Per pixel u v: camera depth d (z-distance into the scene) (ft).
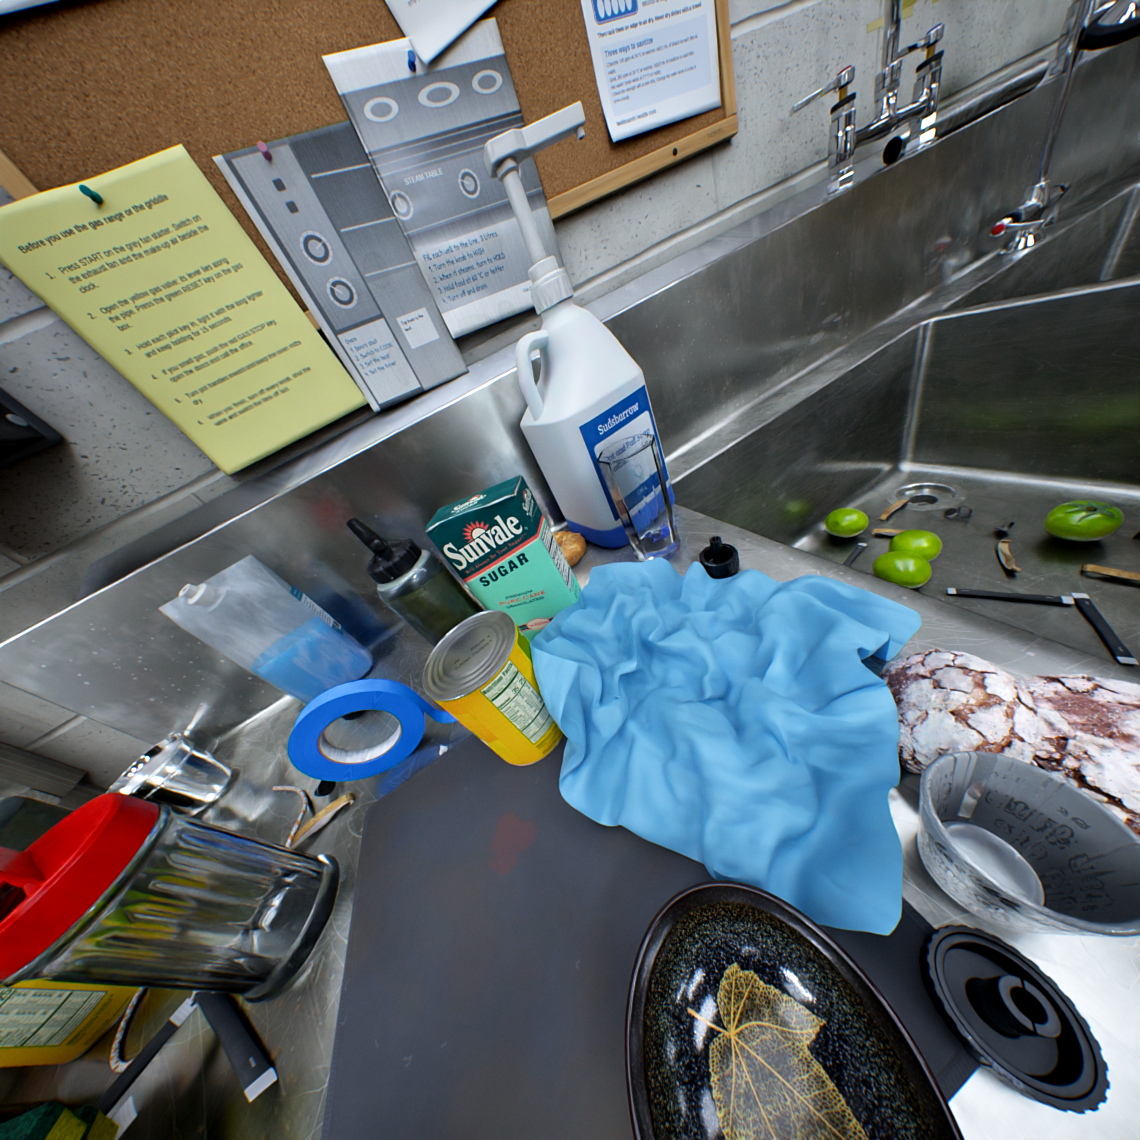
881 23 1.874
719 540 1.026
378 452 1.369
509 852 0.701
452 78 1.303
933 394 2.119
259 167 1.207
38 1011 0.699
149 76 1.058
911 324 2.002
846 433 2.102
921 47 1.709
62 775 1.685
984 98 1.919
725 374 1.882
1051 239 2.156
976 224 2.194
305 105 1.197
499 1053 0.500
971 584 1.665
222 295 1.288
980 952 0.401
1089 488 1.772
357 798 0.987
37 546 1.382
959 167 1.961
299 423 1.508
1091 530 1.523
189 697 1.447
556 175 1.550
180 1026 0.716
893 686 0.579
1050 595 1.493
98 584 1.400
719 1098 0.383
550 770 0.800
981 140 1.948
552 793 0.757
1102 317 1.497
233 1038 0.639
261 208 1.244
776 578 0.978
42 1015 0.702
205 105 1.117
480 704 0.680
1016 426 1.894
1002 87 1.910
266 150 1.172
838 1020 0.380
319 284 1.375
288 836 0.984
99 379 1.275
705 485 1.804
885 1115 0.332
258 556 1.346
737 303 1.741
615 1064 0.452
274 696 1.590
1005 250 2.256
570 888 0.615
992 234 2.124
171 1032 0.663
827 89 1.626
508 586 0.975
